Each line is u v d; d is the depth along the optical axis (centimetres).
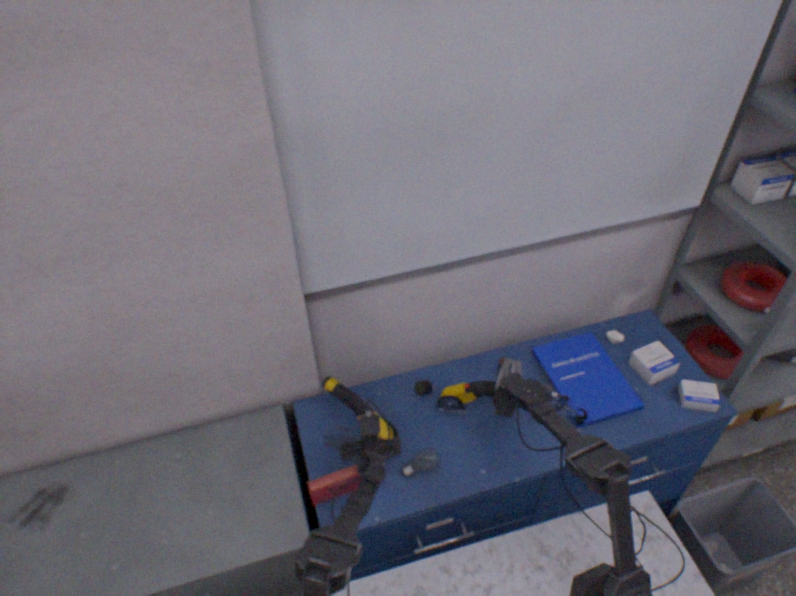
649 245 200.2
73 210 118.5
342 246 155.0
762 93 162.9
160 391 160.1
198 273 137.8
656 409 174.8
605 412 171.8
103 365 147.9
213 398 168.3
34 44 97.4
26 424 153.6
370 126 134.1
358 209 148.6
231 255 137.2
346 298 174.5
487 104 139.4
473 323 200.1
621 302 217.7
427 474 161.5
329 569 105.7
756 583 216.3
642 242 198.0
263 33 114.0
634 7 133.9
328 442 169.0
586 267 198.1
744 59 153.2
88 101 105.7
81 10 96.2
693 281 206.5
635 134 159.3
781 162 182.8
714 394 173.9
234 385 167.3
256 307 150.2
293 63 119.6
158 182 119.9
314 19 115.1
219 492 158.9
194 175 121.2
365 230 153.7
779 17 150.4
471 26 125.5
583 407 173.1
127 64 103.6
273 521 153.1
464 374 185.1
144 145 114.0
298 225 146.4
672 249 205.5
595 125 153.2
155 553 147.8
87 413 157.4
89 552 148.3
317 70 122.0
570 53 136.9
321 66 121.7
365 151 138.1
